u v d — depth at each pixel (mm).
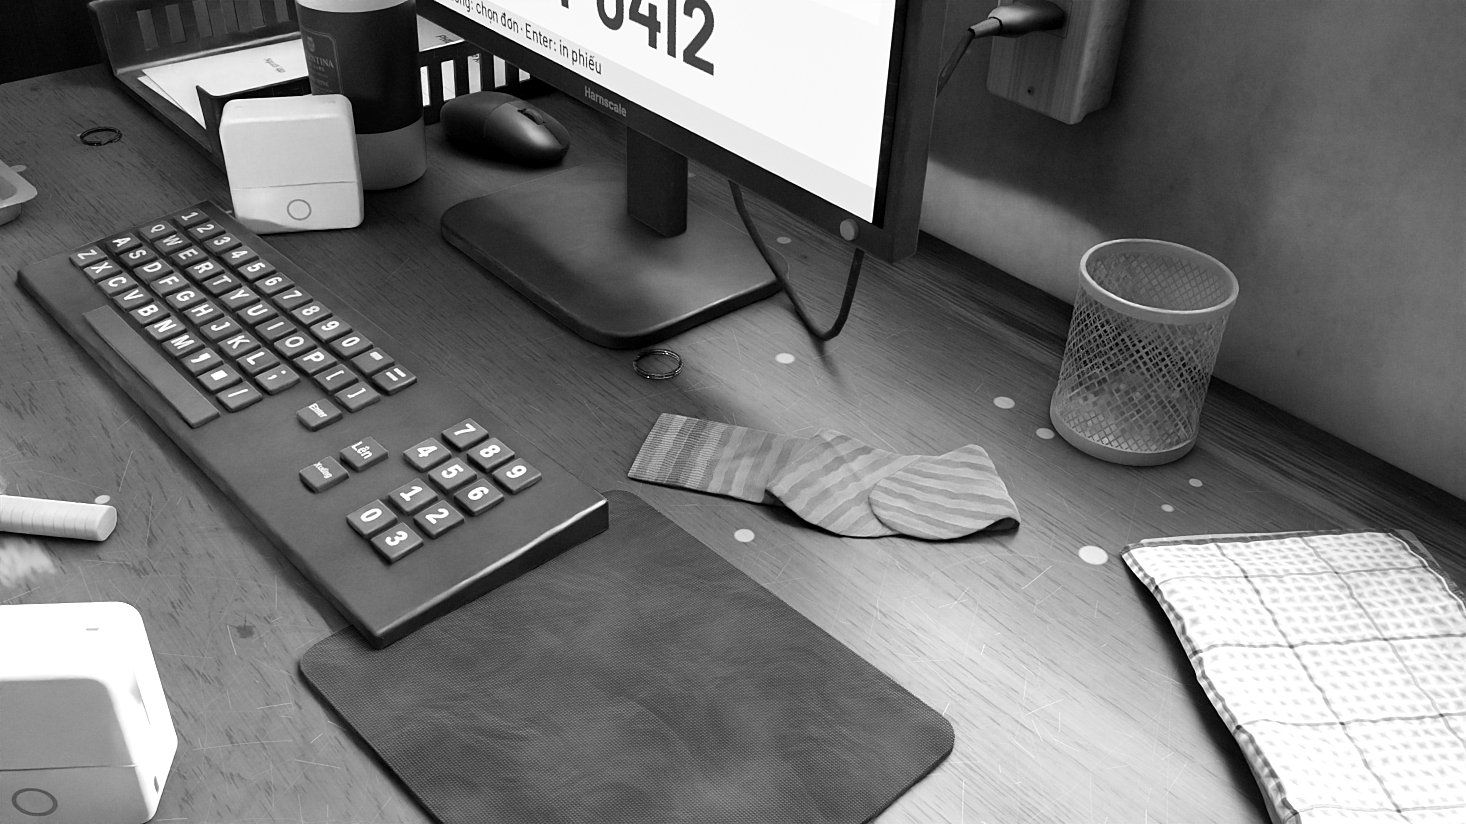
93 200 956
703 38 754
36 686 473
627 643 606
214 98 953
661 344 823
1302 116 717
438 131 1075
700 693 583
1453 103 656
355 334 776
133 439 726
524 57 908
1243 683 581
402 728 561
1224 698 575
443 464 685
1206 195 779
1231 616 615
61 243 903
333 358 757
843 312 786
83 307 814
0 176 945
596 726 566
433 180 1001
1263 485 726
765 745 560
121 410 748
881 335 840
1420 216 688
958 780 553
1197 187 781
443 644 602
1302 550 667
